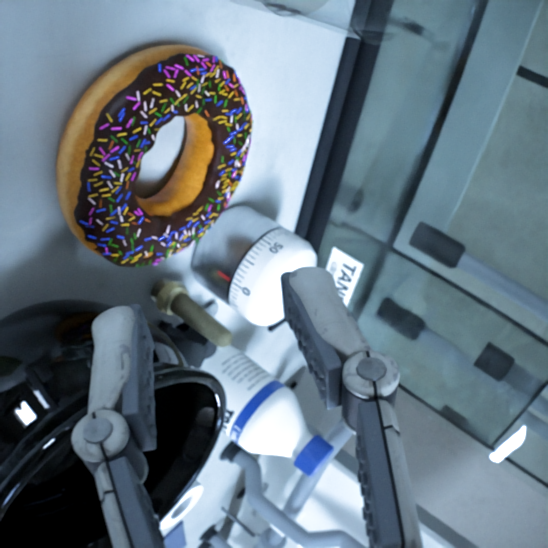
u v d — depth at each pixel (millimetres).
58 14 151
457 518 880
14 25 141
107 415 94
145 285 283
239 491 800
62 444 153
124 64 170
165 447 278
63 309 195
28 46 150
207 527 775
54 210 201
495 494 795
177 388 272
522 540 789
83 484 273
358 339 106
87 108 167
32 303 218
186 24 200
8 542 215
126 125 167
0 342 174
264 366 532
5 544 211
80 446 88
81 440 89
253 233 290
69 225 191
